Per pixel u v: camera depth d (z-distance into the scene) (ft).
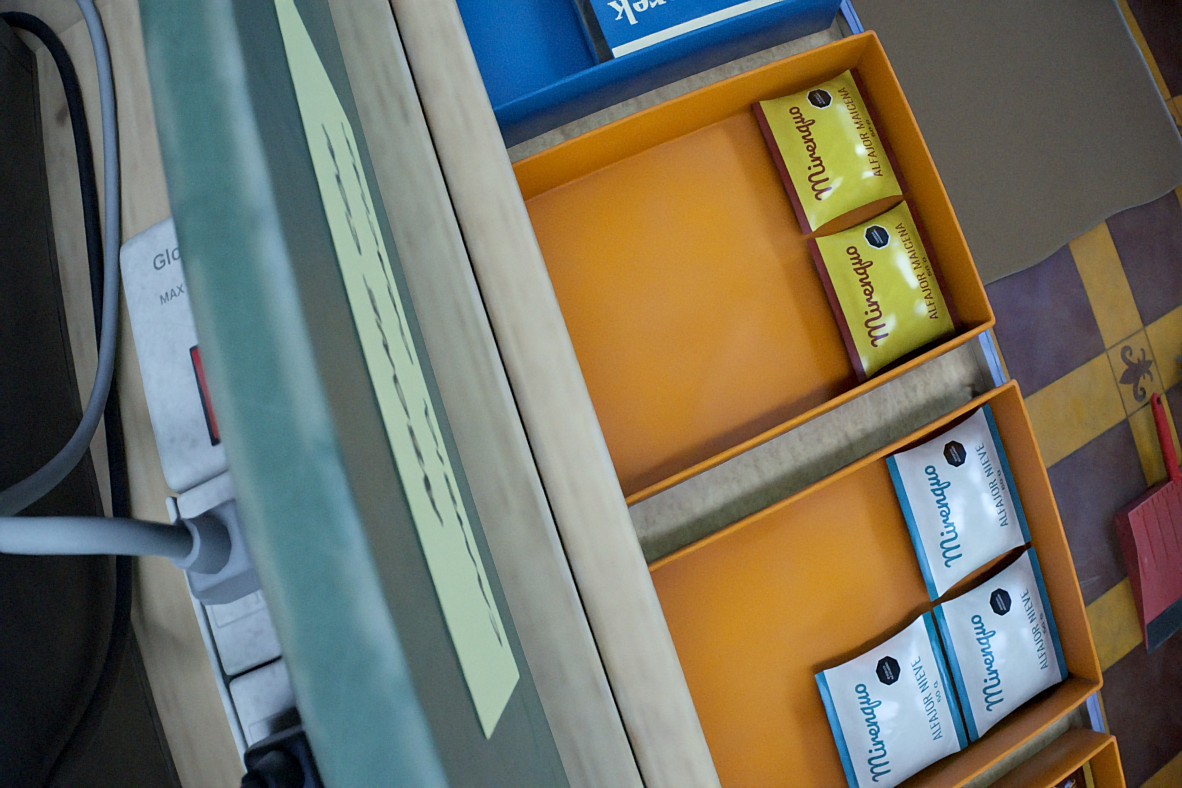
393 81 0.924
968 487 1.529
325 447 0.314
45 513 0.725
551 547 0.862
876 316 1.582
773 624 1.589
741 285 1.670
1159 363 4.122
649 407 1.637
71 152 0.910
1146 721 3.867
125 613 0.780
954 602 1.546
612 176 1.694
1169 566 3.966
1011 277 4.161
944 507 1.535
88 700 0.697
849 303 1.604
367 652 0.303
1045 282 4.162
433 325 0.889
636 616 0.858
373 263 0.610
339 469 0.315
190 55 0.332
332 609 0.305
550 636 0.851
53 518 0.432
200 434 0.739
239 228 0.323
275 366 0.316
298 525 0.308
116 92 0.921
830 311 1.667
